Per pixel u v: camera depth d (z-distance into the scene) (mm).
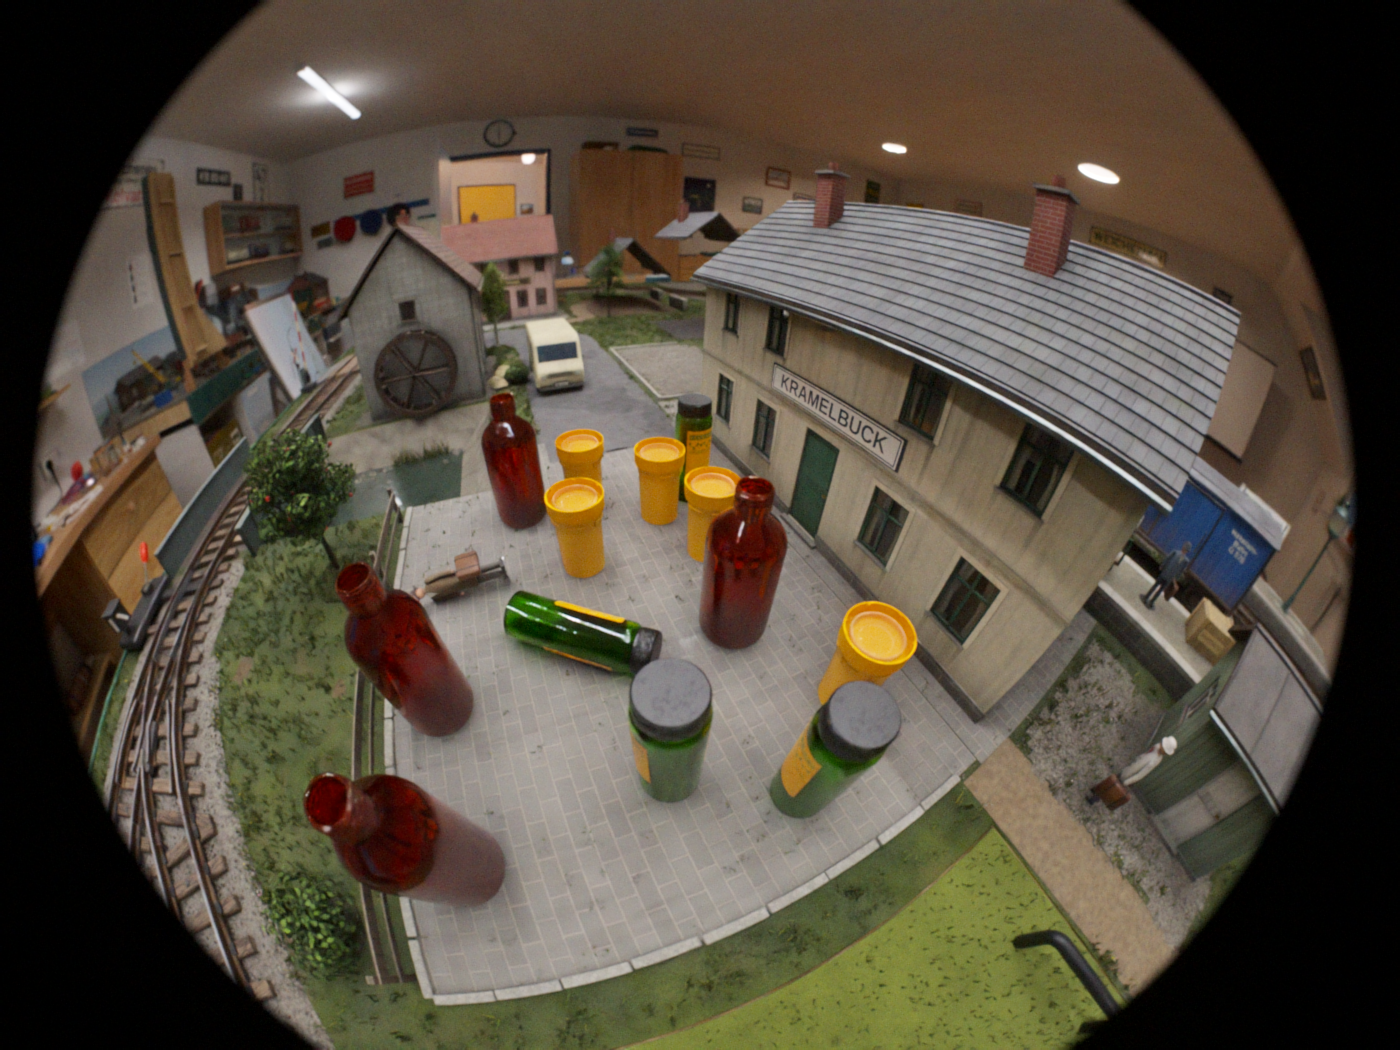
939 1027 69
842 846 164
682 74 2005
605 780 193
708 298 435
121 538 478
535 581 309
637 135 3253
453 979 89
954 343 192
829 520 335
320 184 2164
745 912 138
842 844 165
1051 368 151
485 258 951
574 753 204
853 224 310
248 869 85
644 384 660
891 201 4761
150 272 700
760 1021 90
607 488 417
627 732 219
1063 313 157
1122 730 186
